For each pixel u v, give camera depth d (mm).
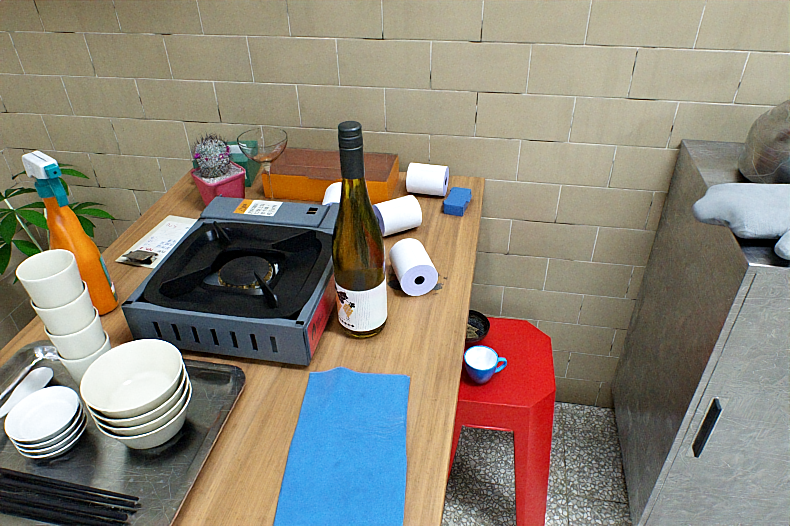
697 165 1073
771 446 1026
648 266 1344
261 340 793
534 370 1180
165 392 650
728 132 1153
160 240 1100
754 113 1122
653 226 1306
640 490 1236
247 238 969
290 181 1198
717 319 916
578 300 1467
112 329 896
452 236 1092
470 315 1283
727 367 942
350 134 694
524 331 1277
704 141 1161
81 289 692
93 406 631
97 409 630
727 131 1152
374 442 708
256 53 1249
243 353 817
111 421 638
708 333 947
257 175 1322
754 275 836
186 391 694
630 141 1202
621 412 1463
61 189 802
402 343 856
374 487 656
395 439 708
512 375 1170
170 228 1135
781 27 1028
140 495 658
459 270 1002
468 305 926
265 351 805
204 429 733
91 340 717
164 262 894
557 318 1514
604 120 1188
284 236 960
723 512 1159
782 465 1049
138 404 692
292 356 800
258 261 902
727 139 1162
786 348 898
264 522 628
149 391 709
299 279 871
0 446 717
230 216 998
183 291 844
